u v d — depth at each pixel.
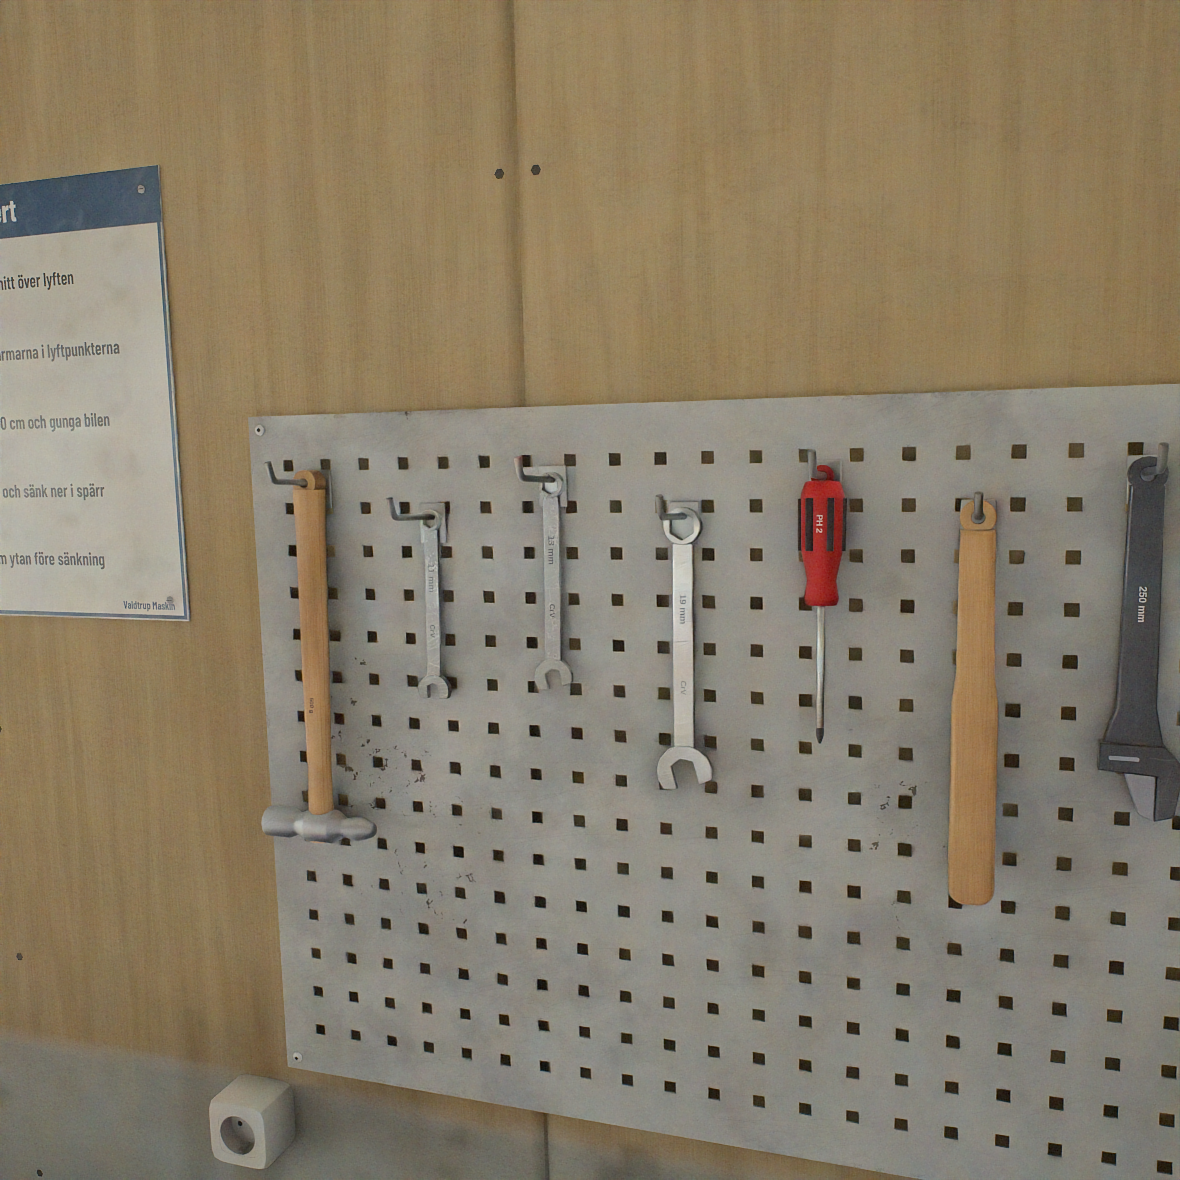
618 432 0.909
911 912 0.882
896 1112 0.906
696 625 0.908
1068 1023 0.854
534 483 0.937
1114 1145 0.855
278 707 1.046
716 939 0.937
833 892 0.900
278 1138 1.096
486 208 0.938
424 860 1.017
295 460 1.007
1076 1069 0.857
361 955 1.052
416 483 0.972
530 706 0.964
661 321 0.903
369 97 0.959
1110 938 0.837
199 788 1.108
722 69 0.864
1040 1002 0.859
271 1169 1.140
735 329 0.885
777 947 0.921
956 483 0.831
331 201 0.983
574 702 0.951
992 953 0.866
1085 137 0.791
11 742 1.179
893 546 0.851
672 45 0.873
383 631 1.001
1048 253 0.808
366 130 0.964
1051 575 0.818
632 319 0.911
